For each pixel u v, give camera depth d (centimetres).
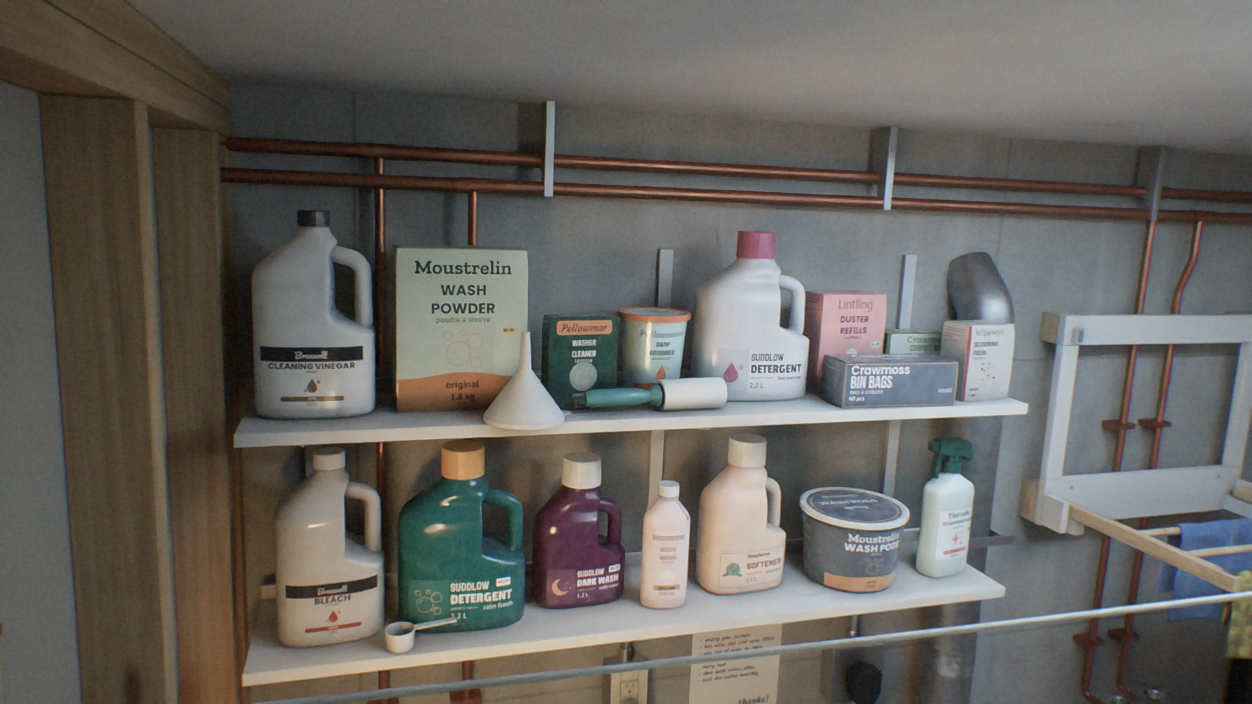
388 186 127.1
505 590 125.7
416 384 120.3
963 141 161.1
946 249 164.0
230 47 92.6
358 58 96.8
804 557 149.3
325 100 128.0
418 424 114.7
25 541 67.4
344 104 128.9
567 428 119.4
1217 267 184.7
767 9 64.6
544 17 70.7
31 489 68.7
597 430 120.7
